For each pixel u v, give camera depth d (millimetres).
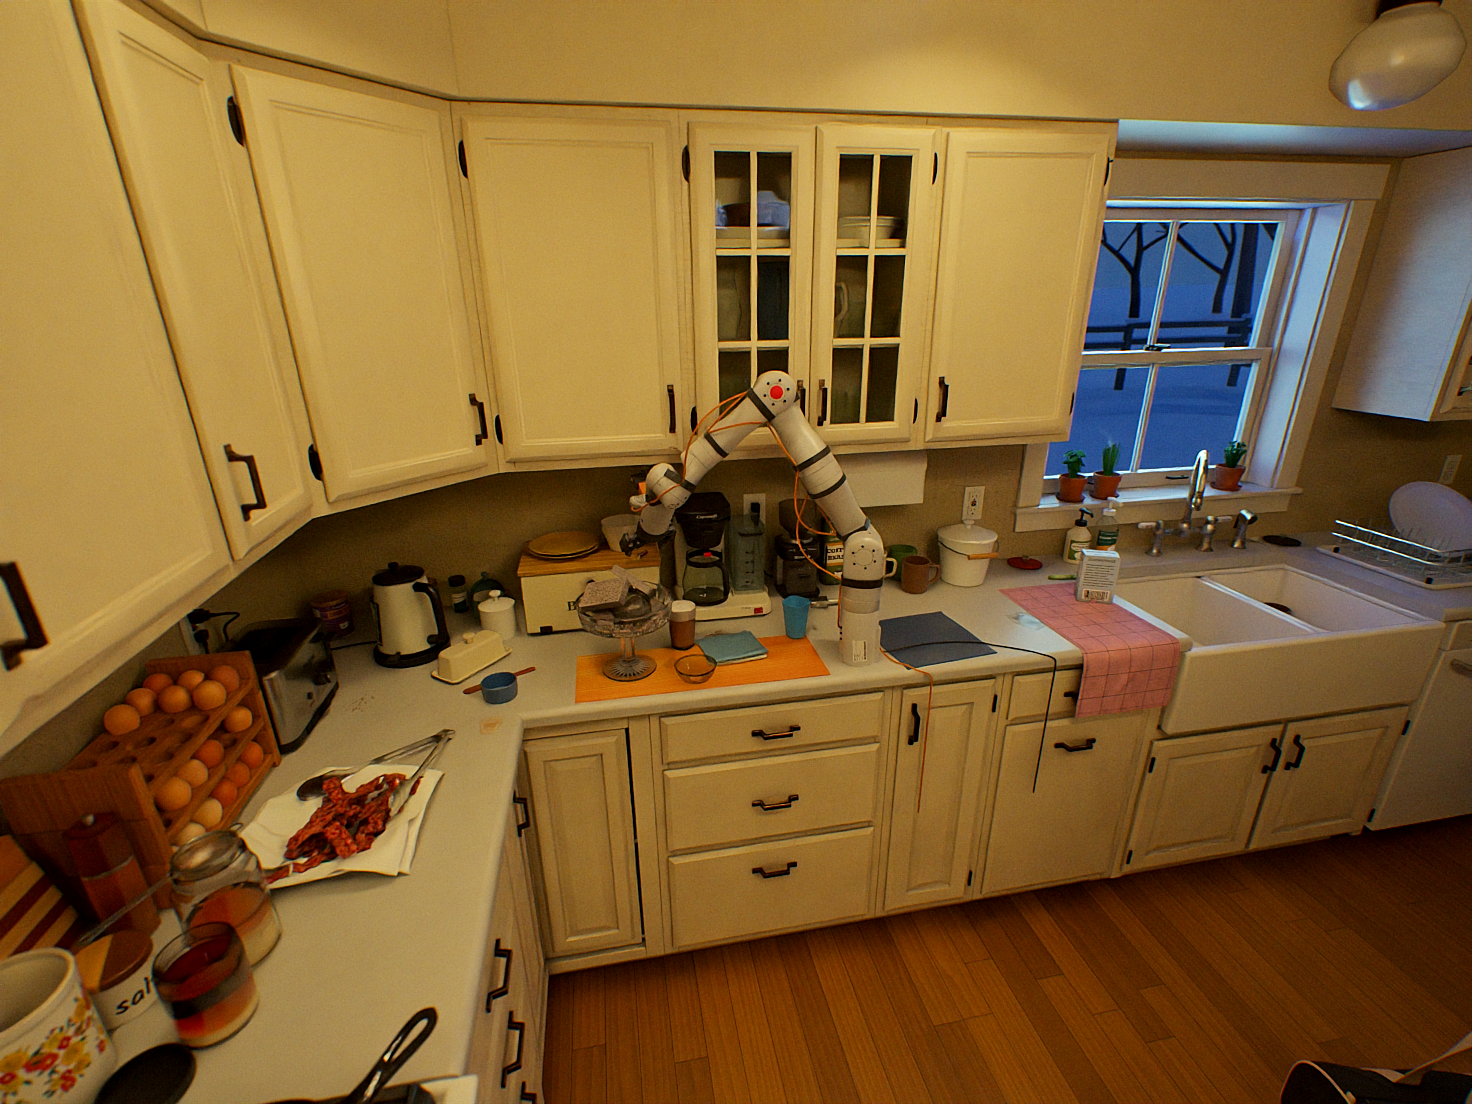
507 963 1076
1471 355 2004
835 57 1436
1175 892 2128
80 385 723
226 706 1172
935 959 1925
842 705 1652
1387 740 2063
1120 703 1775
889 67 1461
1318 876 2179
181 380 922
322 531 1888
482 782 1275
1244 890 2132
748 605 1904
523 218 1440
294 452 1194
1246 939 1970
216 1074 796
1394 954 1919
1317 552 2339
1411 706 2060
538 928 1698
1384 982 1842
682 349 1605
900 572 2141
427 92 1309
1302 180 2043
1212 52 1573
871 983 1860
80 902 985
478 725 1448
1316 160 2052
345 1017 857
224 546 993
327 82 1179
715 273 1547
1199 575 2292
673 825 1682
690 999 1824
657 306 1546
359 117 1212
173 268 888
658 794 1658
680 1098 1598
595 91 1378
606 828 1678
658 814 1679
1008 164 1585
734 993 1838
